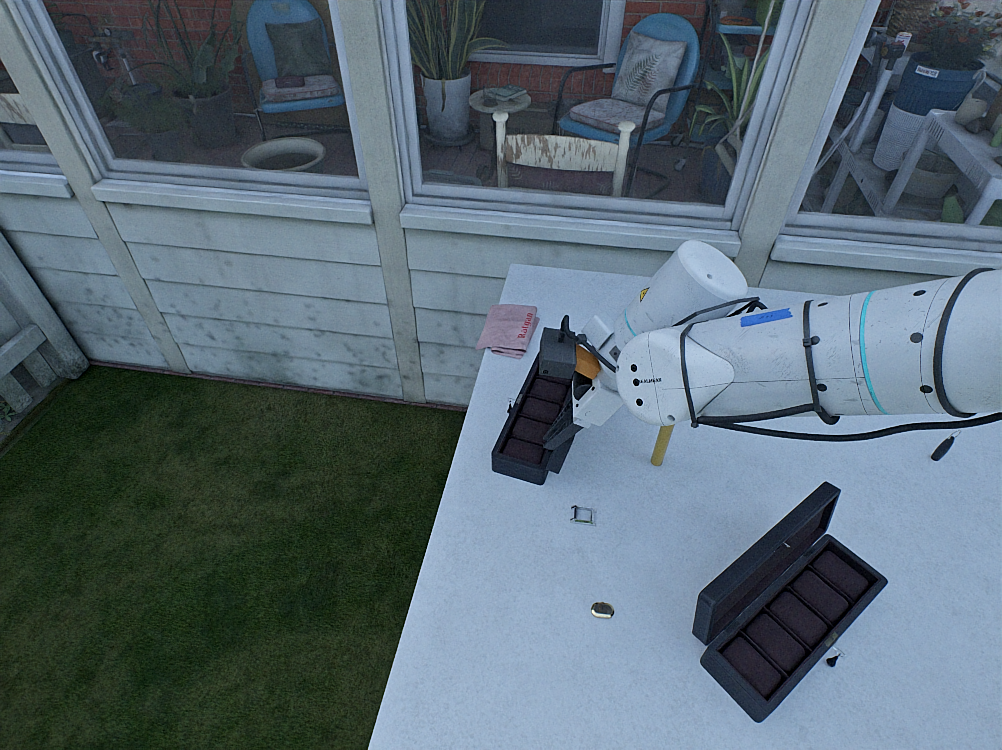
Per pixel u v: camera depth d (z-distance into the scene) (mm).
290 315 2057
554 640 842
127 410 2244
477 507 1004
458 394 2196
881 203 1483
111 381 2359
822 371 469
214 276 1989
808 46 1240
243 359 2270
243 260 1924
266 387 2334
